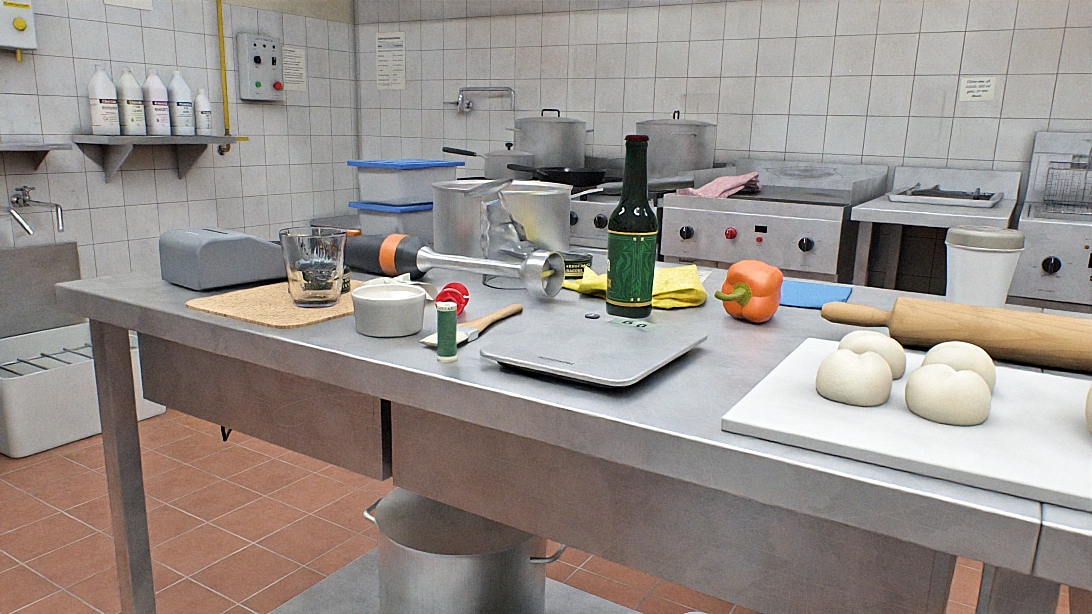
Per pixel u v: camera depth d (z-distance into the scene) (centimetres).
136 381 293.1
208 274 107.3
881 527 55.1
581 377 71.1
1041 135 264.9
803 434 59.8
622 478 75.5
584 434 67.2
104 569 199.8
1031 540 50.2
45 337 313.4
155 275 118.6
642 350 78.9
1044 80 270.2
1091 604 59.7
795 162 316.4
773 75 318.0
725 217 259.5
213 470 257.2
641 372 71.9
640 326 88.2
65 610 183.0
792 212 247.6
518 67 381.2
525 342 80.7
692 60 334.7
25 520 222.8
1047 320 81.4
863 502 55.5
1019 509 51.2
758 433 61.6
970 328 84.0
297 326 90.9
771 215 251.6
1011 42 273.3
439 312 78.2
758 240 253.6
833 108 308.2
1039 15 267.6
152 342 115.0
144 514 122.1
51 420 268.7
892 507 54.5
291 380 99.5
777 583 68.8
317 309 98.3
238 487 245.8
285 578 197.9
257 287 110.1
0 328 301.4
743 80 324.8
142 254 346.7
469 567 130.8
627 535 76.4
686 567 73.5
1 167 294.7
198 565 202.7
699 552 72.4
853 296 116.2
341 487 247.6
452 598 132.0
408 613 135.2
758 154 327.0
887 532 55.0
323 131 423.8
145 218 345.5
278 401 101.7
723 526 70.6
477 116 399.4
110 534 216.5
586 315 91.8
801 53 310.8
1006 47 274.3
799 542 67.0
